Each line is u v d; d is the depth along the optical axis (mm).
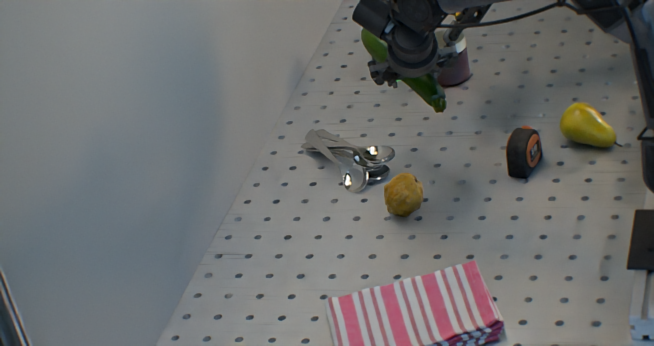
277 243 2241
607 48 2568
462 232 2171
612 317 1936
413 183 2193
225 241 2274
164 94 2121
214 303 2138
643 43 1809
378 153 2348
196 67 2234
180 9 2180
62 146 1828
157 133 2096
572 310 1965
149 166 2069
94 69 1913
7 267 1698
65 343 1828
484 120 2437
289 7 2641
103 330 1926
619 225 2110
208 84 2278
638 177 2206
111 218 1953
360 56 2724
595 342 1900
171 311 2133
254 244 2251
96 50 1919
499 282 2049
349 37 2801
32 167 1756
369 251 2175
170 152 2138
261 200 2357
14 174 1716
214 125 2298
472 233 2164
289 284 2142
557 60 2566
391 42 2055
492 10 2787
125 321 1989
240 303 2125
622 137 2310
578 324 1937
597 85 2464
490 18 2755
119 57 1983
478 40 2688
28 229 1745
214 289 2168
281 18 2600
